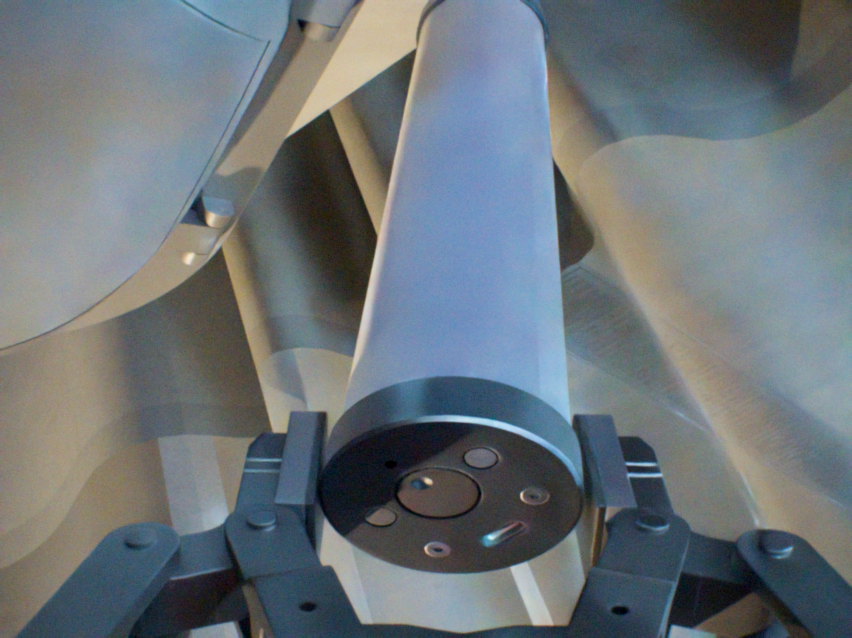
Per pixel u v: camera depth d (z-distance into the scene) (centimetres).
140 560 20.8
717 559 21.7
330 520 23.8
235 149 35.6
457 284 26.5
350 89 66.2
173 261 38.8
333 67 64.8
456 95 36.4
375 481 23.1
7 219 28.1
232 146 35.5
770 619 21.4
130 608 19.7
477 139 33.4
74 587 20.1
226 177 36.4
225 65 28.3
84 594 20.0
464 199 30.2
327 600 19.2
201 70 27.6
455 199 30.2
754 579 20.8
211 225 36.6
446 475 22.9
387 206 32.6
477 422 22.1
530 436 22.2
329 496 23.4
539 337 25.7
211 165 33.5
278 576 19.7
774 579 20.5
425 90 38.1
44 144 26.7
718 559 21.7
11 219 28.1
